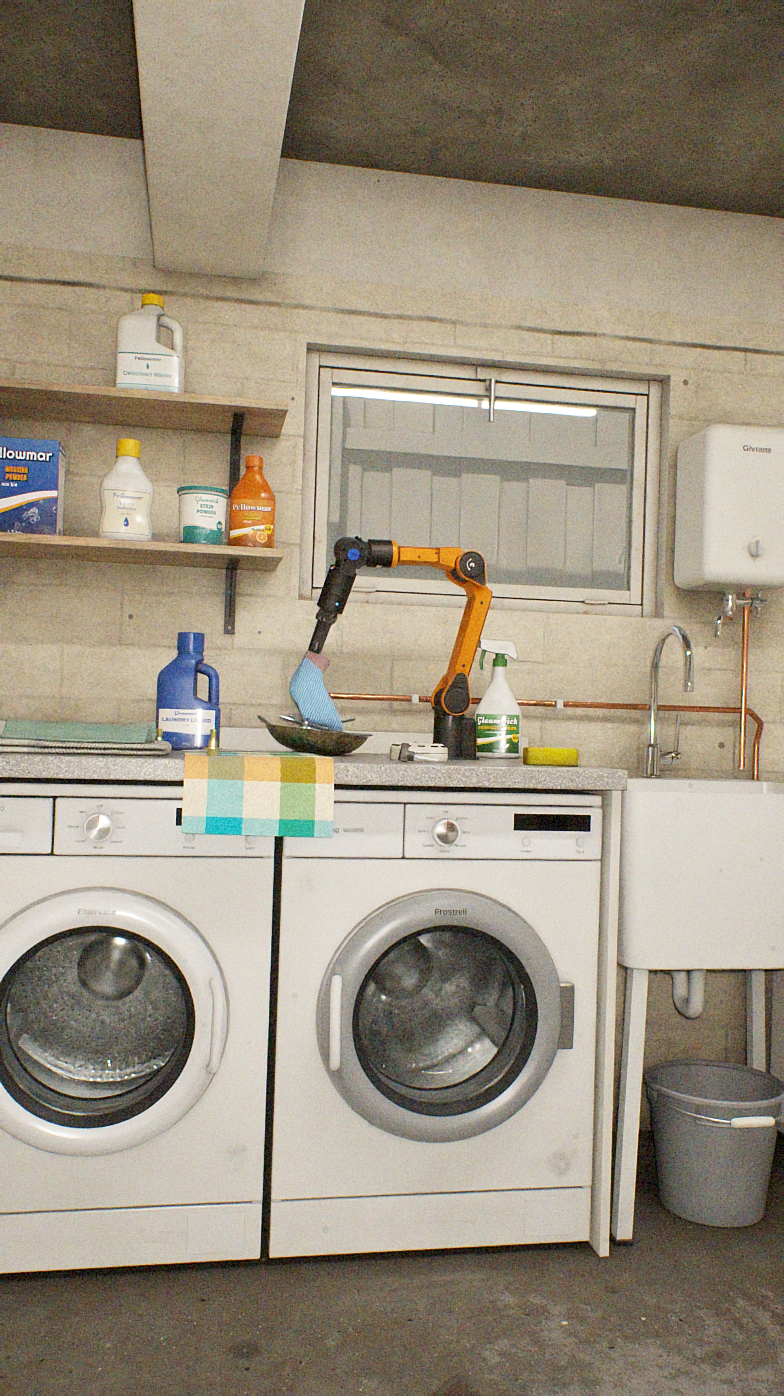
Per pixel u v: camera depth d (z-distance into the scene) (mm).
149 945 1930
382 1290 1924
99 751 1971
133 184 2532
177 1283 1927
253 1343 1750
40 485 2331
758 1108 2193
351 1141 2018
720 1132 2190
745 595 2746
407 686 2635
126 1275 1949
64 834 1929
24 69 2274
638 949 2117
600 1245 2072
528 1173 2077
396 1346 1754
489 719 2518
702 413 2775
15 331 2483
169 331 2544
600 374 2770
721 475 2566
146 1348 1728
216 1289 1910
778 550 2589
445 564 2342
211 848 1974
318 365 2650
